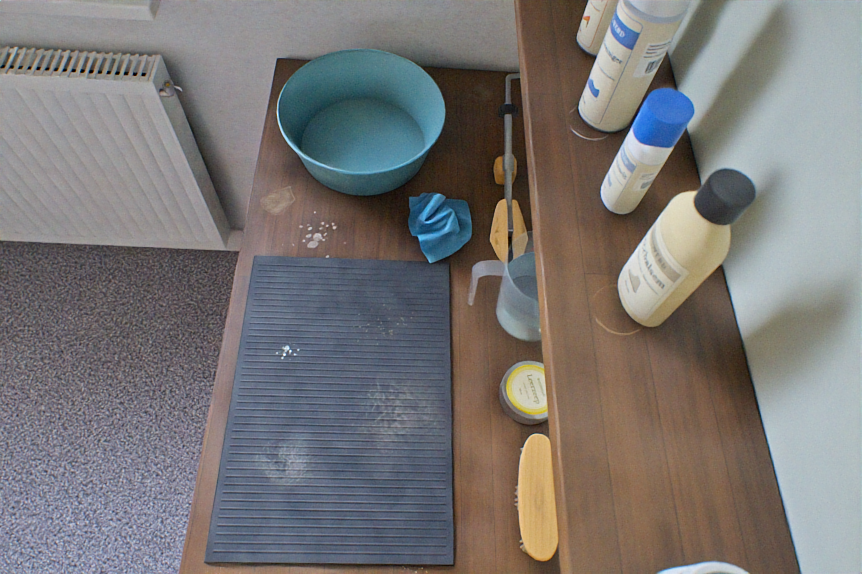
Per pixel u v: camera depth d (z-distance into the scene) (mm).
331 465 811
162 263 1798
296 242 979
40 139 1271
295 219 1000
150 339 1682
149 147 1293
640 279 453
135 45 1179
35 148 1296
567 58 629
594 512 414
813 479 398
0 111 1202
